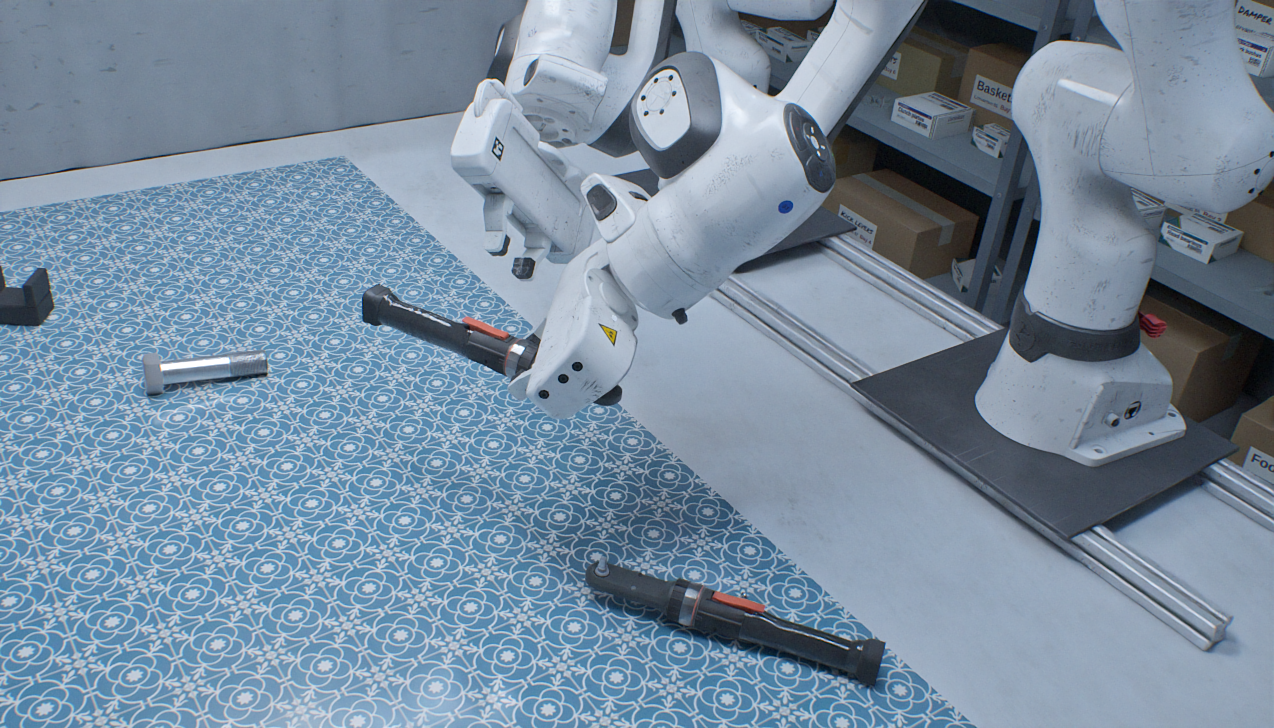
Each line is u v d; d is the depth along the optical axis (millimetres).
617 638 967
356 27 1792
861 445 1232
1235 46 973
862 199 3187
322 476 1114
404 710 885
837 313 1474
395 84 1875
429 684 909
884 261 1544
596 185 915
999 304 2797
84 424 1152
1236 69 972
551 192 1055
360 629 952
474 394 1253
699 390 1297
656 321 1419
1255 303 2310
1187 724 939
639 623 983
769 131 827
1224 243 2449
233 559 1008
